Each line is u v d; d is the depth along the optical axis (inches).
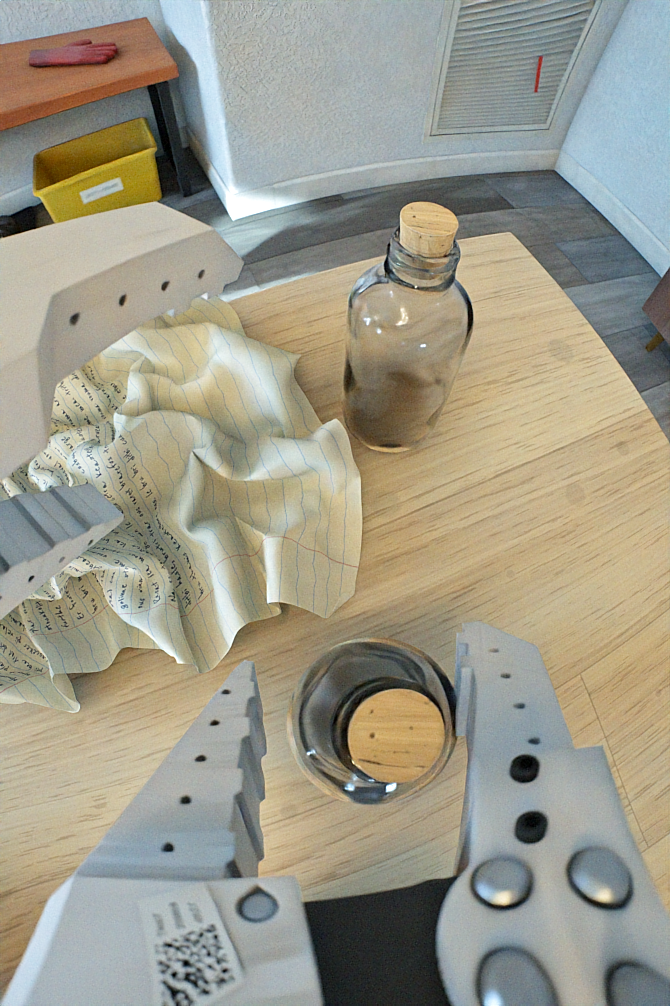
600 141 47.46
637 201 47.15
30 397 2.13
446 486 7.73
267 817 6.09
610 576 7.19
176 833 2.29
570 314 9.03
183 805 2.52
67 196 45.74
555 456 7.91
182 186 50.86
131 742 6.43
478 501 7.64
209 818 2.41
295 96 37.98
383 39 34.84
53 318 2.35
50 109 34.89
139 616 6.32
